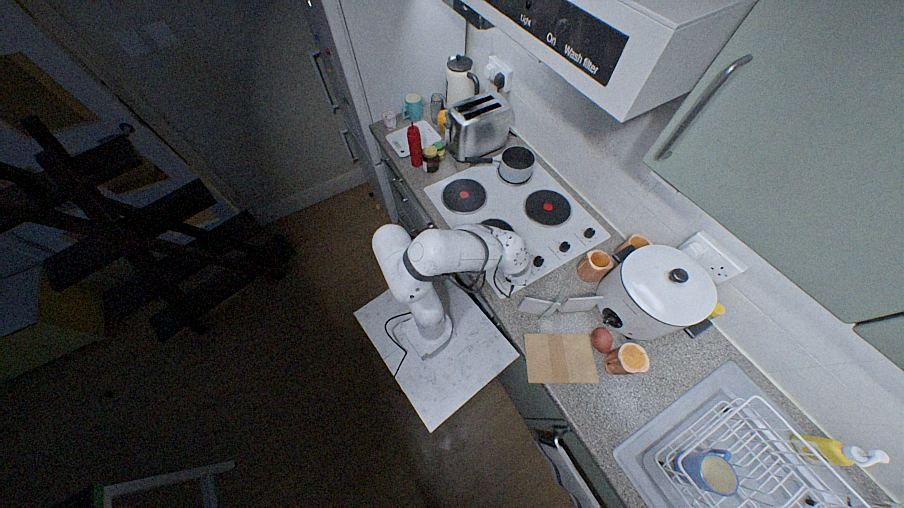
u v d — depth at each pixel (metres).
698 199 0.526
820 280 0.431
